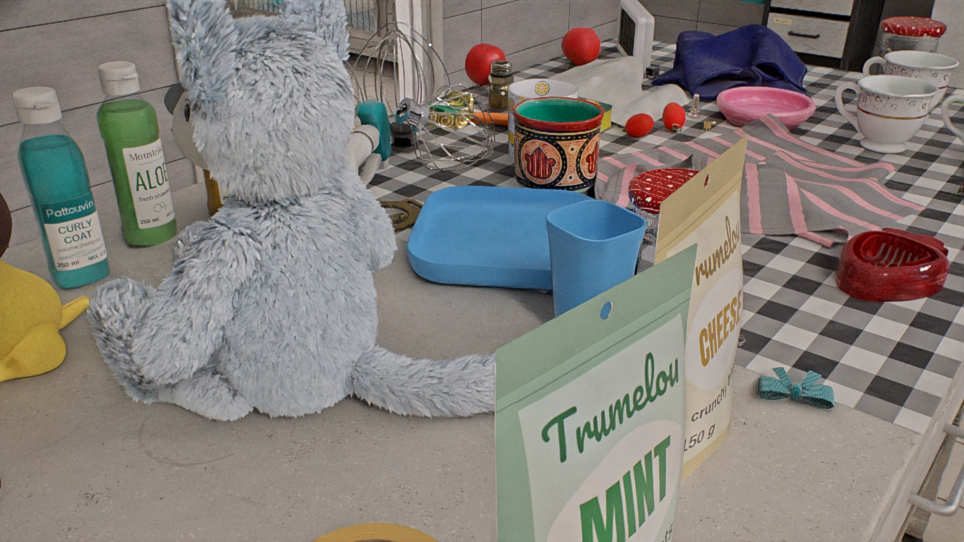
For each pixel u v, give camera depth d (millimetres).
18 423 575
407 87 3048
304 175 502
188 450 550
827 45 3139
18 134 1965
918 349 657
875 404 596
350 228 559
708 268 487
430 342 664
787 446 556
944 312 706
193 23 438
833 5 3077
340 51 542
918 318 698
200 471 533
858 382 618
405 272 766
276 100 469
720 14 3820
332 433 565
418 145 959
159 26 2158
